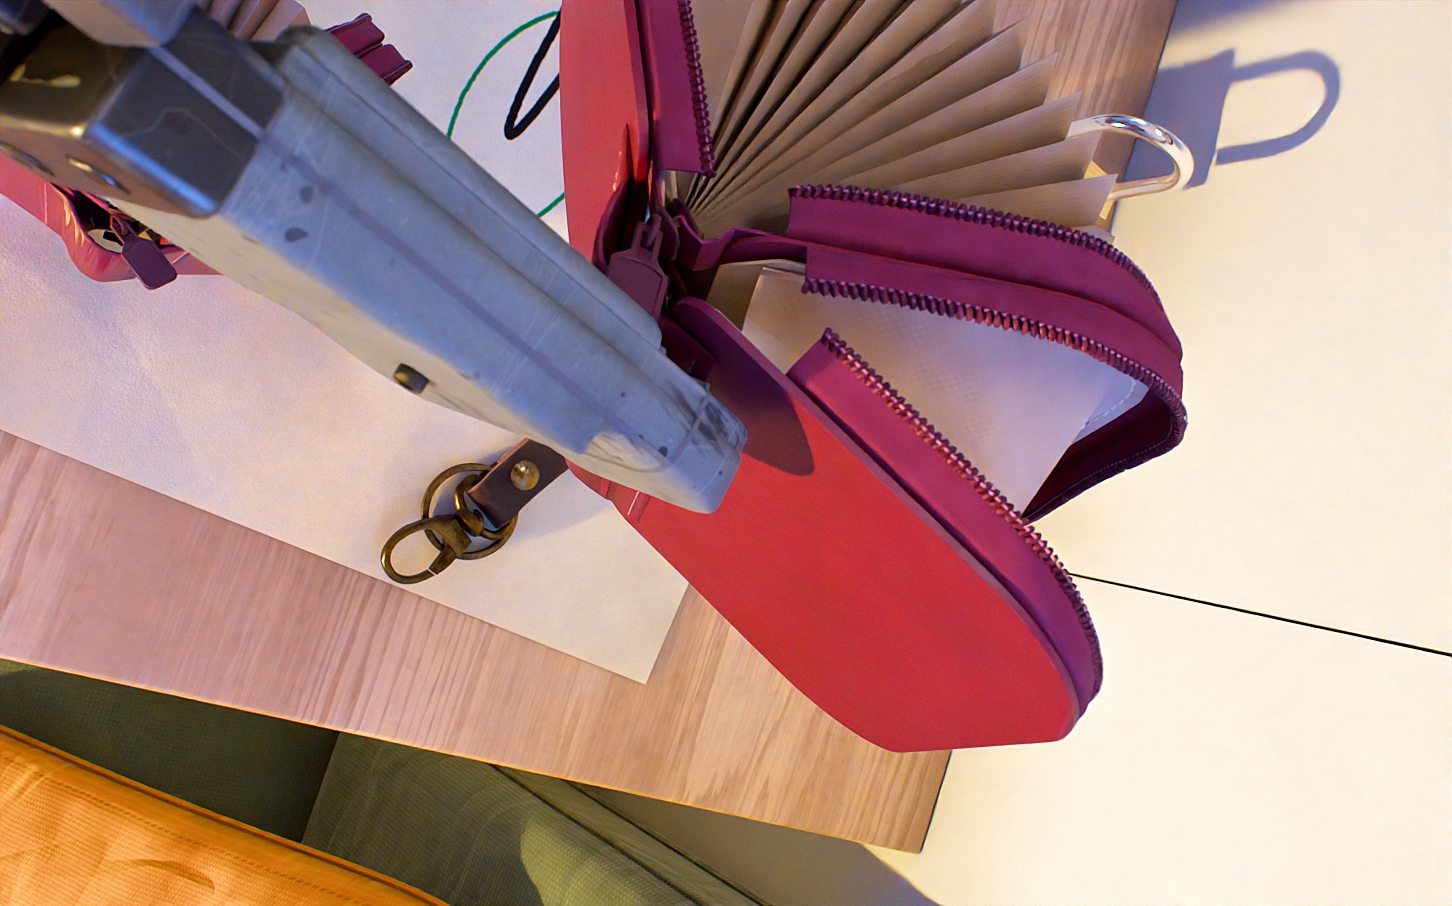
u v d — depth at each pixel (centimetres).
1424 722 34.4
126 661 34.5
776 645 22.3
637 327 12.3
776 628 21.4
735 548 19.6
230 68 8.5
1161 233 49.1
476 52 38.1
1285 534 40.0
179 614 35.1
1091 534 47.0
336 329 12.0
